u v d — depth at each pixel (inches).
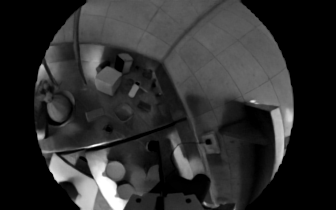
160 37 17.16
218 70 13.10
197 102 18.53
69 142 5.54
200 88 17.41
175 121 25.40
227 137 12.60
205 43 13.64
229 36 8.42
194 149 18.66
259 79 6.32
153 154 15.24
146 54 22.01
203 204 12.47
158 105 22.68
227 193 8.36
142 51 20.26
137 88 19.37
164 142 18.67
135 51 19.24
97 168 7.10
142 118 17.87
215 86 14.35
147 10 8.24
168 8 8.54
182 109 21.31
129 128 14.70
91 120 9.86
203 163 16.35
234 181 8.46
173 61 23.22
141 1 5.56
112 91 13.62
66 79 7.47
